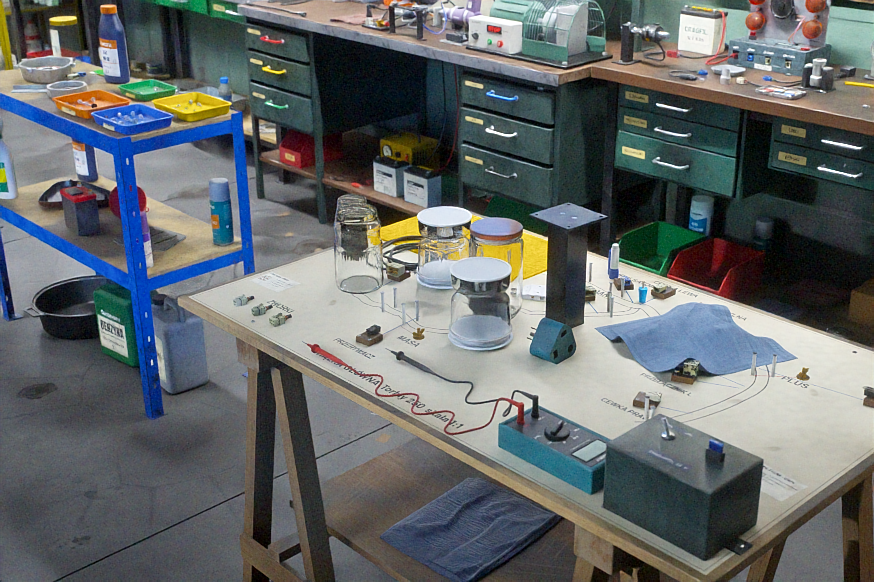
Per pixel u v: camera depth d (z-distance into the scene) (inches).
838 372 77.86
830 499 64.84
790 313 145.38
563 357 79.62
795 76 140.44
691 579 58.33
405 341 82.77
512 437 68.28
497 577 89.44
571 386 76.41
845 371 77.98
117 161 124.25
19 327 159.50
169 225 144.50
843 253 152.92
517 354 80.73
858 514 81.05
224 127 131.50
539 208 157.02
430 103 203.74
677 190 166.56
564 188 155.04
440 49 161.02
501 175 157.51
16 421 136.13
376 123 216.27
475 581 89.02
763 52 143.00
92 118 130.85
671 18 162.13
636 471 60.96
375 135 214.49
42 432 133.75
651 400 73.67
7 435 133.25
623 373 78.01
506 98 152.77
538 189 155.10
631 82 143.57
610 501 63.06
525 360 79.88
